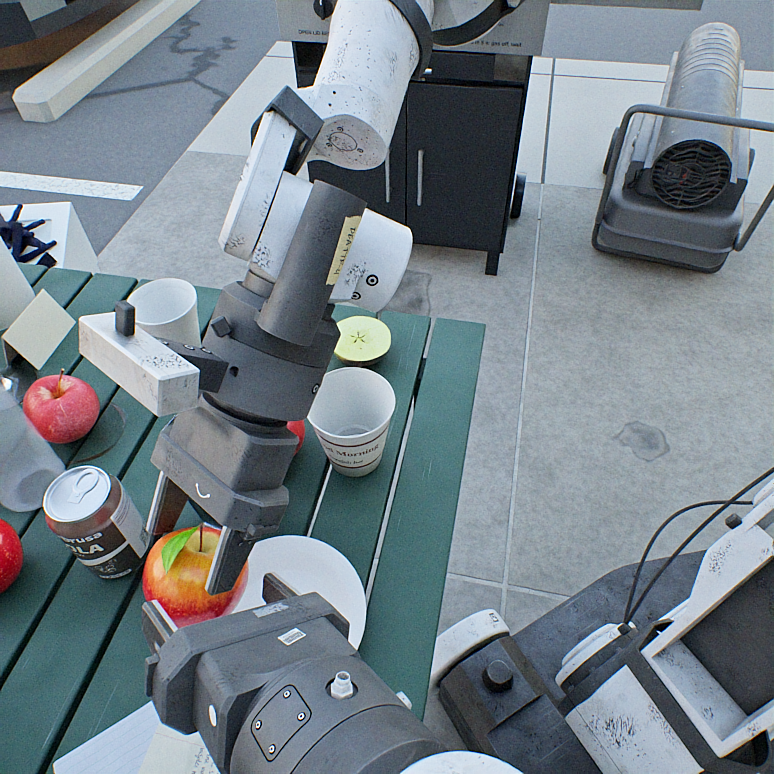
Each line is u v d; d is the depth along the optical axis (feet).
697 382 5.589
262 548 1.957
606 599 3.752
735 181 5.446
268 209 1.251
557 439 5.214
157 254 7.037
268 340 1.288
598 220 6.141
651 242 6.131
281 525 2.062
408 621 1.843
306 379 1.359
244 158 8.398
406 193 6.067
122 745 1.645
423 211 6.120
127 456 2.263
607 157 7.559
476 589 4.380
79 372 2.544
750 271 6.586
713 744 1.806
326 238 1.174
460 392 2.423
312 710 0.923
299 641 1.160
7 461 2.263
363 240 1.317
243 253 1.309
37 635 1.843
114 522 1.750
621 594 3.770
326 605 1.272
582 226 7.189
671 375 5.652
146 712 1.695
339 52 1.396
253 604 1.881
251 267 1.323
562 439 5.213
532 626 3.657
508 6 1.614
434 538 2.018
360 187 6.070
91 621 1.867
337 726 0.891
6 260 2.634
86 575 1.963
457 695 3.368
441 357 2.550
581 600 3.751
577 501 4.822
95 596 1.917
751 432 5.213
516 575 4.441
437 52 4.974
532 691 3.296
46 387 2.175
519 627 4.199
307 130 1.291
